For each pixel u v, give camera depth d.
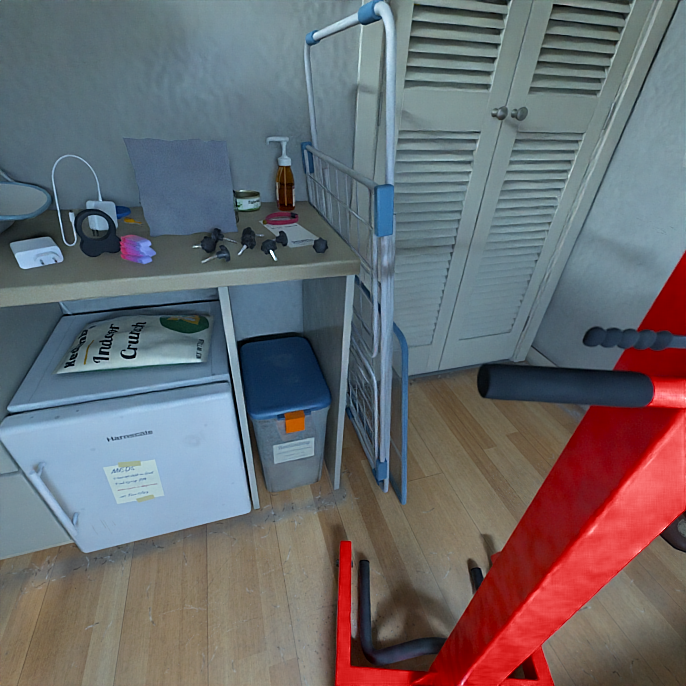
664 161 1.146
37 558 0.983
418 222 1.246
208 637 0.855
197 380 0.825
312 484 1.196
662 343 0.201
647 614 0.924
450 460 1.294
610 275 1.357
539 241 1.435
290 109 0.938
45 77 0.779
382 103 0.994
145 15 0.769
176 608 0.900
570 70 1.097
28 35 0.738
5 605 0.894
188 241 0.752
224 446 0.877
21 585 0.930
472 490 1.198
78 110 0.824
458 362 1.691
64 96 0.804
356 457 1.291
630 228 1.268
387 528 1.084
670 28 1.086
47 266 0.628
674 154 1.119
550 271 1.519
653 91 1.149
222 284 0.652
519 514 1.135
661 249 1.187
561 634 0.883
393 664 0.826
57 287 0.577
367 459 1.285
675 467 0.255
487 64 1.023
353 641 0.858
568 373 0.202
